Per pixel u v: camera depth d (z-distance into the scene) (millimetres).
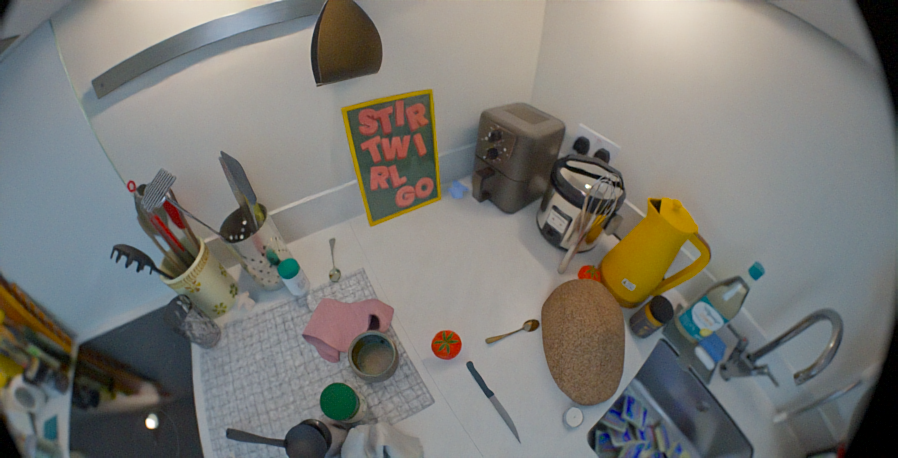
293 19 363
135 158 317
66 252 251
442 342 449
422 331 505
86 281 314
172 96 312
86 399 216
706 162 394
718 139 351
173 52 263
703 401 342
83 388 230
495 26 577
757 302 316
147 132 312
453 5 493
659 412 457
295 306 528
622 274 494
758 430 204
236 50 341
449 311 538
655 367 480
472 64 625
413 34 501
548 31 633
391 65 527
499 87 720
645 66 443
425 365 455
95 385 255
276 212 586
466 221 728
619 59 494
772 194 262
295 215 622
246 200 484
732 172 341
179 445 258
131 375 320
